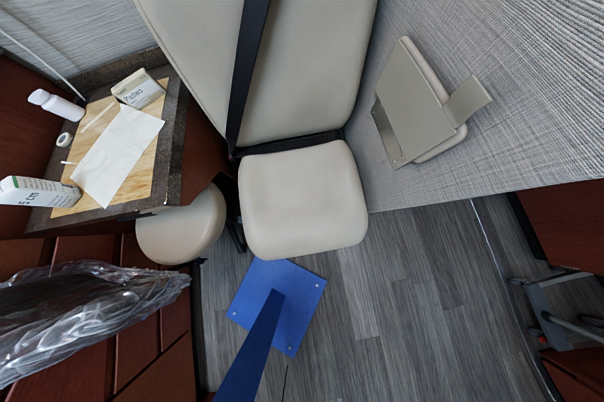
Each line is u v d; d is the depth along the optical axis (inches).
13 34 11.92
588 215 23.00
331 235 20.59
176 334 26.10
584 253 23.95
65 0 10.77
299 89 16.53
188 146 16.81
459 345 29.29
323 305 33.68
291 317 32.98
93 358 14.86
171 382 22.52
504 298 30.93
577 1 4.06
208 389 29.94
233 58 12.93
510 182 6.65
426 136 10.30
